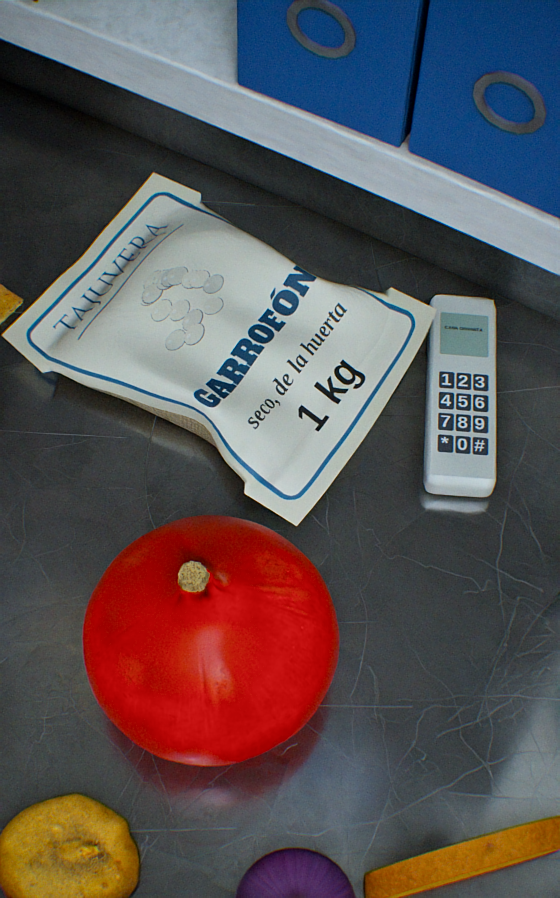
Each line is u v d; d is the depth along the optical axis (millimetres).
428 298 1030
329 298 980
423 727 873
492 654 897
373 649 898
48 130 1101
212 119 574
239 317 978
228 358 962
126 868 814
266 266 988
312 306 982
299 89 533
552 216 522
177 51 558
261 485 929
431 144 523
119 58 569
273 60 525
